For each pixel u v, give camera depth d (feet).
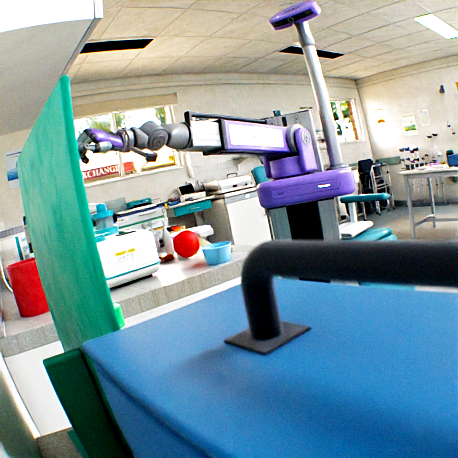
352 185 4.251
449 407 0.237
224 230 15.397
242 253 2.736
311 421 0.281
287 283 0.690
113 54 11.385
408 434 0.226
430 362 0.314
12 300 2.587
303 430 0.272
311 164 4.409
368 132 23.401
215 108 16.810
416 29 12.654
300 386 0.342
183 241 2.862
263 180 8.479
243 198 15.337
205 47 13.012
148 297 2.177
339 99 22.069
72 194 0.667
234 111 17.405
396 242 0.303
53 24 1.934
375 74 21.532
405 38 14.033
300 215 5.130
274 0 9.556
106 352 0.513
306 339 0.445
